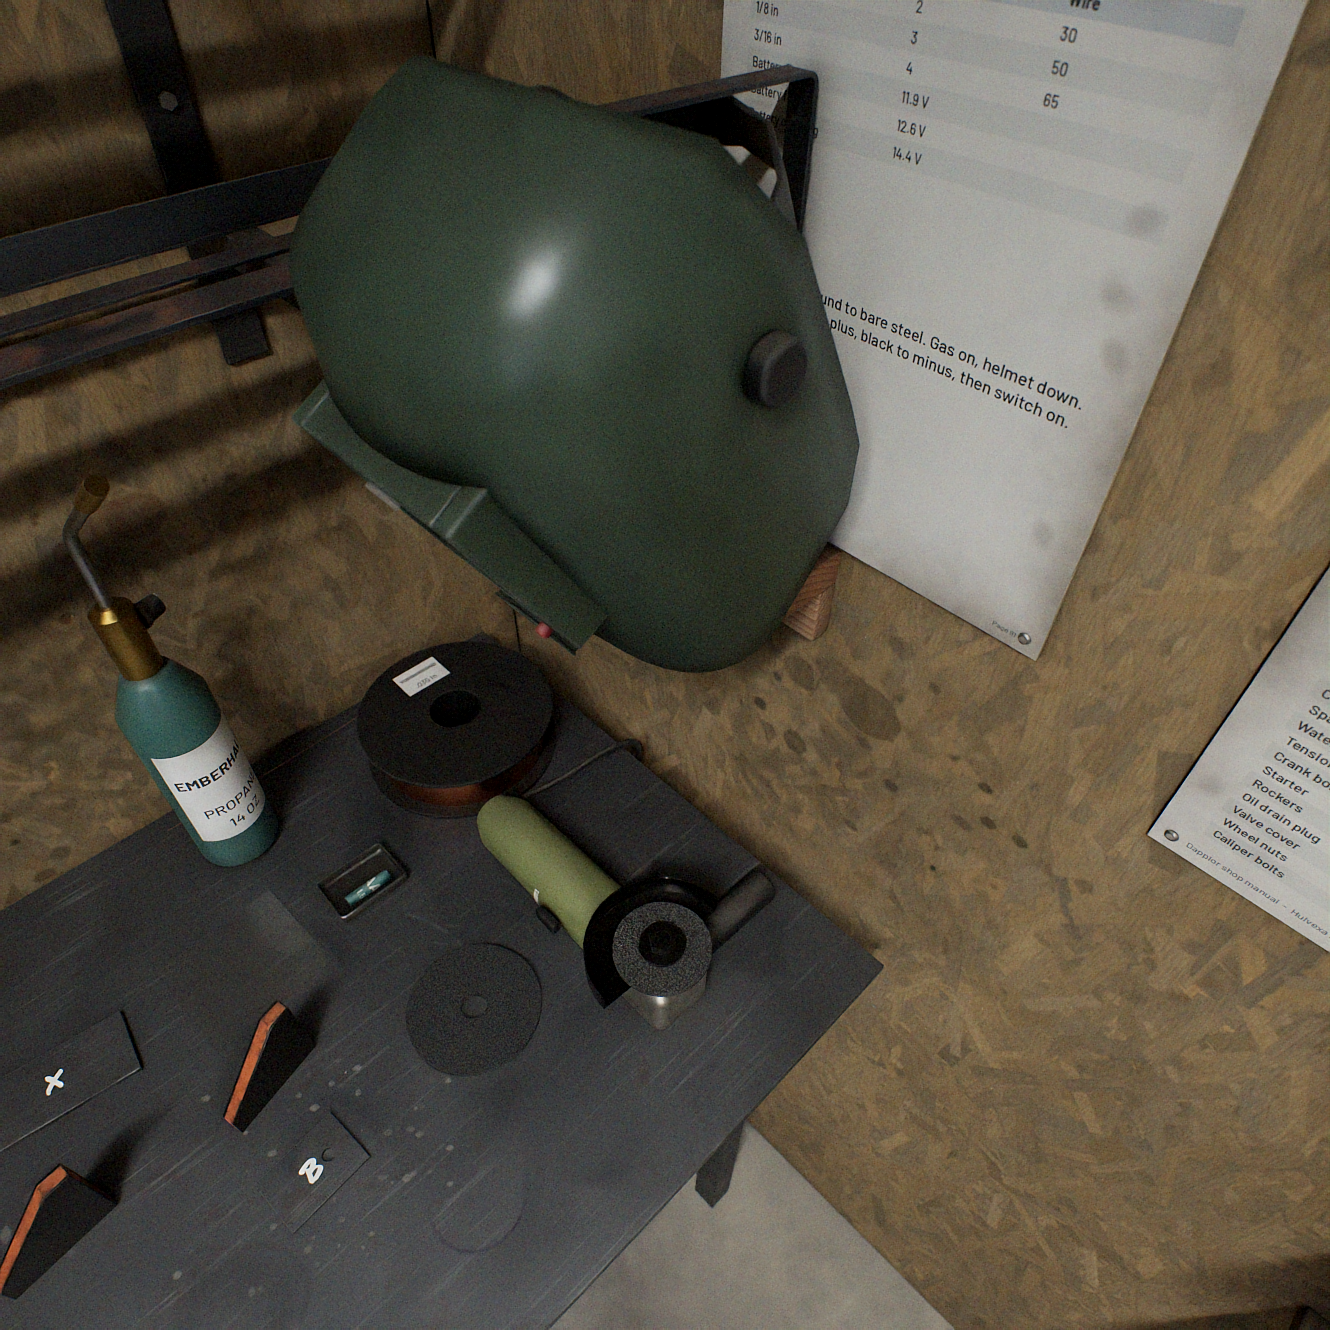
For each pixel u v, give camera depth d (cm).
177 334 68.0
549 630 49.1
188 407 71.5
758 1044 73.8
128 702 69.3
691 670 58.9
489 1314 60.2
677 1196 141.5
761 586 51.0
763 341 37.8
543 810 90.0
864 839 82.2
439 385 34.6
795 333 39.7
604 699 107.5
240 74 61.7
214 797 77.2
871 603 66.1
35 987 75.6
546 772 93.4
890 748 72.9
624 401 35.2
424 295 33.9
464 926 80.8
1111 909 63.7
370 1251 62.7
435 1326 59.6
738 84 43.8
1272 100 34.6
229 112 62.5
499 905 82.4
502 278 32.7
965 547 56.7
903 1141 109.0
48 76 54.2
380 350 35.3
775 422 42.4
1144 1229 80.7
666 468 38.6
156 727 70.0
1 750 75.1
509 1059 72.1
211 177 63.4
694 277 34.5
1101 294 42.9
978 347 49.1
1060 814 62.8
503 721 90.9
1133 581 49.8
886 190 48.3
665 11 53.0
